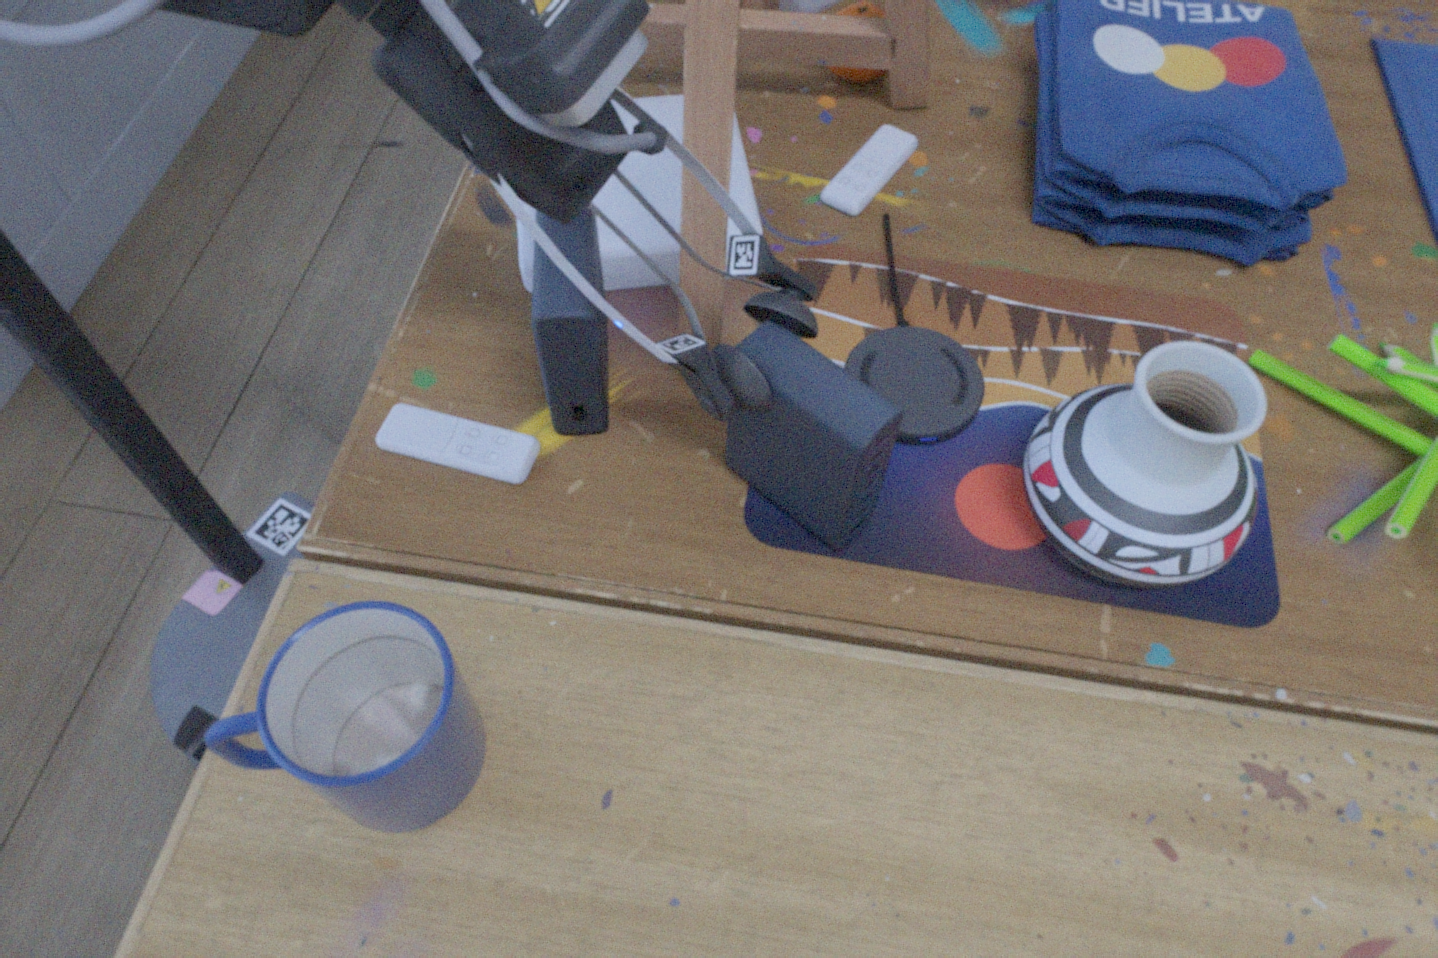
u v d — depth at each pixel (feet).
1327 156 2.082
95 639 4.280
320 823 1.526
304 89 6.323
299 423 4.909
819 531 1.759
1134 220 2.220
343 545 1.791
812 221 2.252
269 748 1.289
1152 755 1.595
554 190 1.354
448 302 2.109
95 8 5.191
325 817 1.531
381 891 1.474
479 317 2.087
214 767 1.572
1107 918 1.463
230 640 3.720
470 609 1.723
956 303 2.113
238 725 1.351
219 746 1.379
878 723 1.620
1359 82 2.544
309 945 1.434
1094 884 1.488
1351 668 1.678
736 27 1.578
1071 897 1.478
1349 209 2.288
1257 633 1.712
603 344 1.832
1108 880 1.491
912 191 2.307
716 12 1.565
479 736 1.520
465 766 1.471
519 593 1.745
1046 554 1.786
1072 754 1.595
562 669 1.665
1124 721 1.625
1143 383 1.532
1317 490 1.871
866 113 2.460
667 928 1.450
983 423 1.943
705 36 1.588
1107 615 1.728
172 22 5.794
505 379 1.998
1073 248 2.212
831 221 2.252
